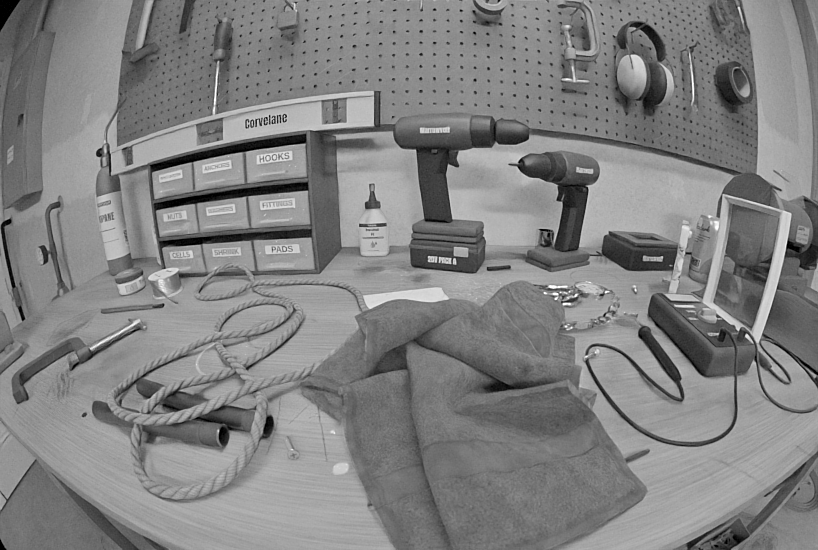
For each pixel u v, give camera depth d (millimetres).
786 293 290
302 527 133
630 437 189
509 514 126
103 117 502
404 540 128
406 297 415
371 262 566
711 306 363
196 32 450
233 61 492
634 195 649
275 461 174
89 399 178
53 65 363
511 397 185
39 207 553
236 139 440
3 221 478
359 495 158
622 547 114
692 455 160
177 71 480
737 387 213
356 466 170
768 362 222
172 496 123
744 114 532
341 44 503
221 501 137
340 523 139
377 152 610
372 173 625
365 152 609
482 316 263
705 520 110
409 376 216
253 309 383
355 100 438
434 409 175
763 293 260
